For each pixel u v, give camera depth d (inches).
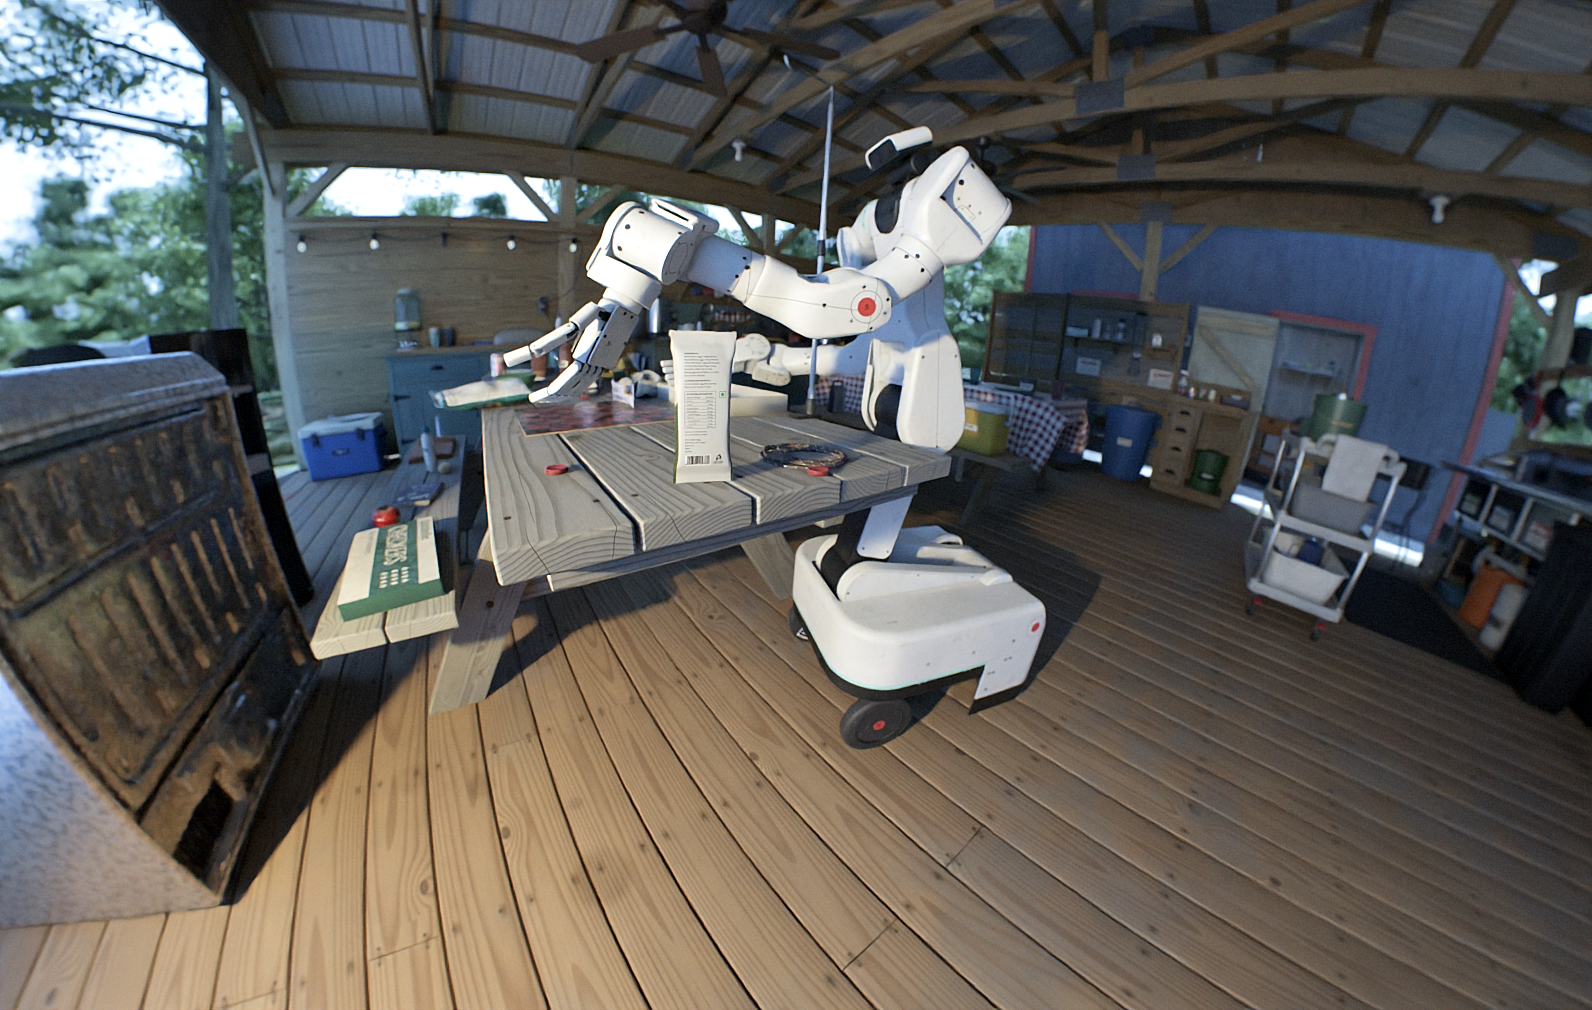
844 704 44.56
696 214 20.27
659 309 149.85
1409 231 66.71
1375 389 106.06
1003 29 97.68
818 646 40.41
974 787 34.28
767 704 43.96
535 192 119.81
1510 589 36.13
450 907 19.28
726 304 180.81
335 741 28.05
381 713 32.82
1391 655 43.21
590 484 20.24
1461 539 56.19
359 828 21.86
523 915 20.40
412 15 44.97
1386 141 63.14
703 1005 17.40
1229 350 149.23
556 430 30.50
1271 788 28.41
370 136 79.94
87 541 10.15
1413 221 65.38
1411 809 20.50
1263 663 46.91
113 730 9.45
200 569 19.47
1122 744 37.39
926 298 32.79
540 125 115.90
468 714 35.97
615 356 21.61
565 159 119.81
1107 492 128.88
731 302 182.00
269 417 166.52
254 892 14.06
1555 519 26.43
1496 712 25.86
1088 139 142.83
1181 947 18.00
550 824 27.53
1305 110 62.02
